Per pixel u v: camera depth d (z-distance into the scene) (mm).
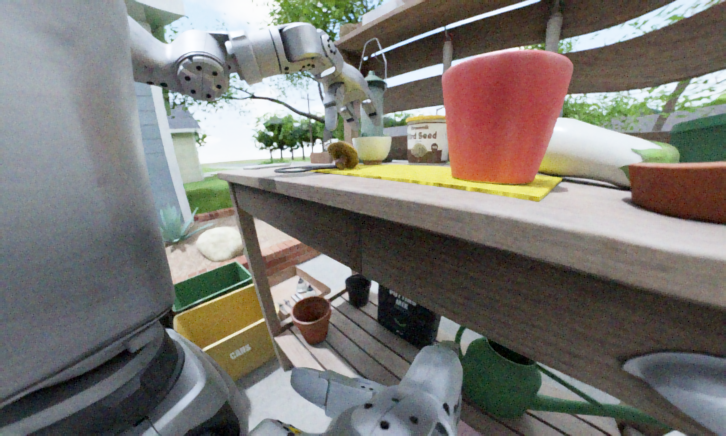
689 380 69
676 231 68
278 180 273
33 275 54
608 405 331
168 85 209
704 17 245
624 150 158
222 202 4416
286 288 1463
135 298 92
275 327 780
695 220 80
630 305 81
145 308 99
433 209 126
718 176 71
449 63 481
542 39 359
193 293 1134
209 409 141
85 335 75
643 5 265
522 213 97
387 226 188
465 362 563
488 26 419
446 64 484
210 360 283
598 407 341
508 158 147
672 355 73
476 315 149
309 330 703
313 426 665
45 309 61
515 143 141
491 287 135
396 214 147
